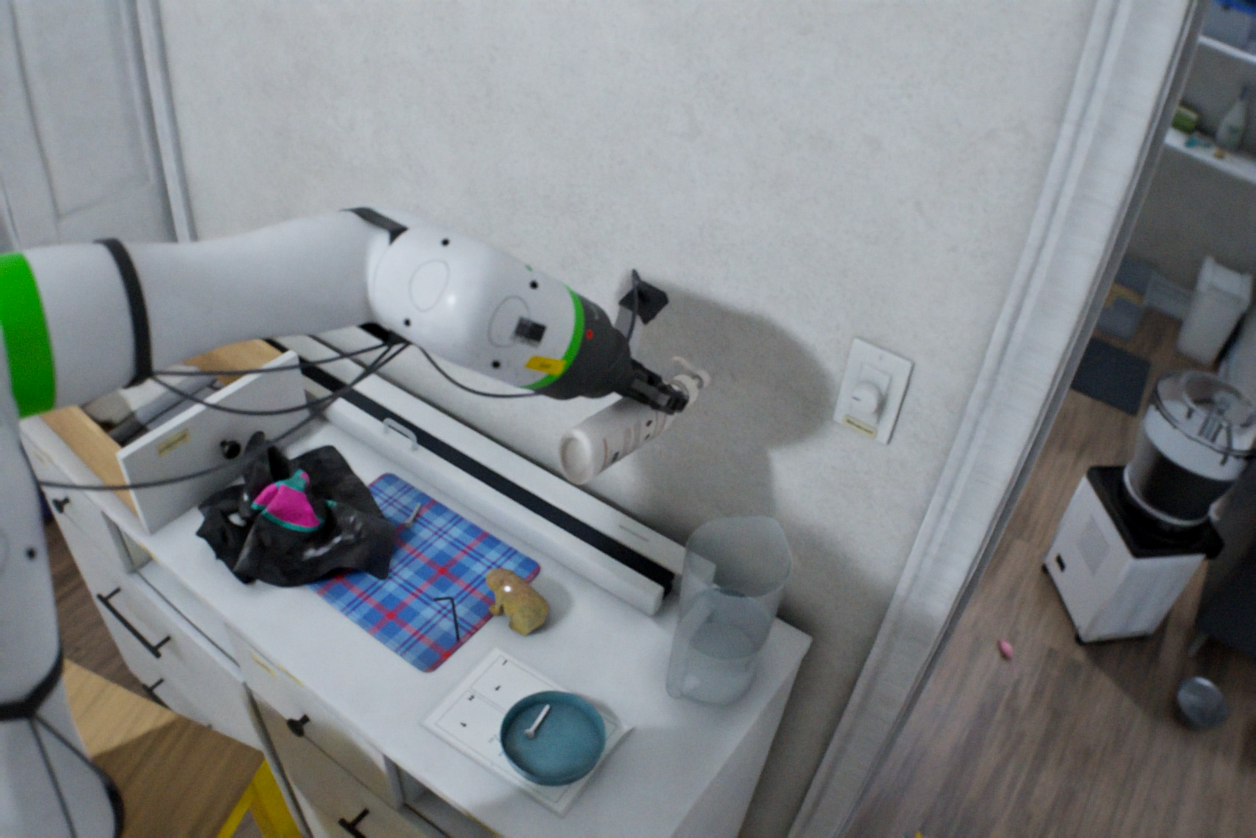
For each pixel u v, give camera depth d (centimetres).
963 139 81.0
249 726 143.8
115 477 125.0
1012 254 83.9
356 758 115.6
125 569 142.2
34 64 138.4
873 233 91.5
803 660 131.3
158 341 66.0
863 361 99.4
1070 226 78.0
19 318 57.0
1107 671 220.4
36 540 48.7
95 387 63.7
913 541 108.6
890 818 188.0
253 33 130.8
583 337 82.8
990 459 95.5
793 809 153.2
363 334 153.6
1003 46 74.3
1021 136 77.6
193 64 144.1
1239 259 333.3
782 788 151.6
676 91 95.9
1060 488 272.9
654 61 95.5
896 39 79.6
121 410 141.3
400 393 147.7
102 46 146.2
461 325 72.5
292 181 143.8
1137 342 342.0
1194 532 205.5
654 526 135.0
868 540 112.7
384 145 126.6
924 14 76.9
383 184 131.0
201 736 99.1
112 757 95.1
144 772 94.4
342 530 125.8
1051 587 241.7
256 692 128.8
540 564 128.8
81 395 63.3
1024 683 216.9
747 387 111.6
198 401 70.5
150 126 161.5
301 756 133.0
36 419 141.8
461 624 119.5
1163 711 211.1
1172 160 331.2
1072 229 78.1
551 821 99.9
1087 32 69.4
